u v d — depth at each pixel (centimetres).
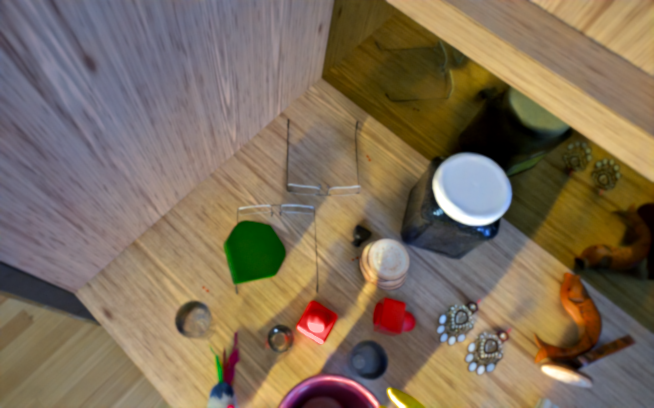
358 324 68.5
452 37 50.0
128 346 65.6
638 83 44.0
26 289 74.7
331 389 59.0
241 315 68.2
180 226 73.7
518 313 70.4
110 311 67.5
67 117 43.1
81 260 63.4
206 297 69.1
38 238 52.3
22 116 39.0
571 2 45.1
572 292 69.3
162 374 64.2
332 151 81.1
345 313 69.1
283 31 64.4
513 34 45.9
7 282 69.3
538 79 45.8
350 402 59.7
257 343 66.6
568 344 68.8
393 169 80.1
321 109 84.8
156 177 64.2
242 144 80.2
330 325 64.5
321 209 76.2
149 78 48.6
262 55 64.3
